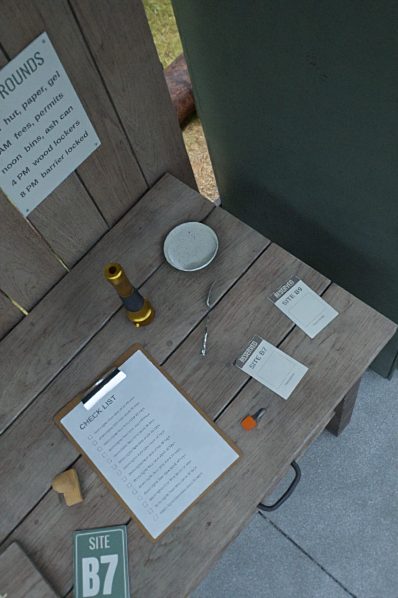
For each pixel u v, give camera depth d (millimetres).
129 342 1249
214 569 1830
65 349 1266
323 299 1218
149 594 1046
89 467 1155
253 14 980
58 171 1146
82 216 1287
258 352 1192
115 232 1366
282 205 1465
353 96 965
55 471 1162
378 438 1909
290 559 1808
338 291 1220
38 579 1069
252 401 1156
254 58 1073
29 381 1249
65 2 944
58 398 1223
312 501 1864
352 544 1797
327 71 962
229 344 1211
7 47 912
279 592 1776
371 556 1776
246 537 1853
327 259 1527
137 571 1065
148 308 1232
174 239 1328
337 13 850
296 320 1207
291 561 1805
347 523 1823
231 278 1271
